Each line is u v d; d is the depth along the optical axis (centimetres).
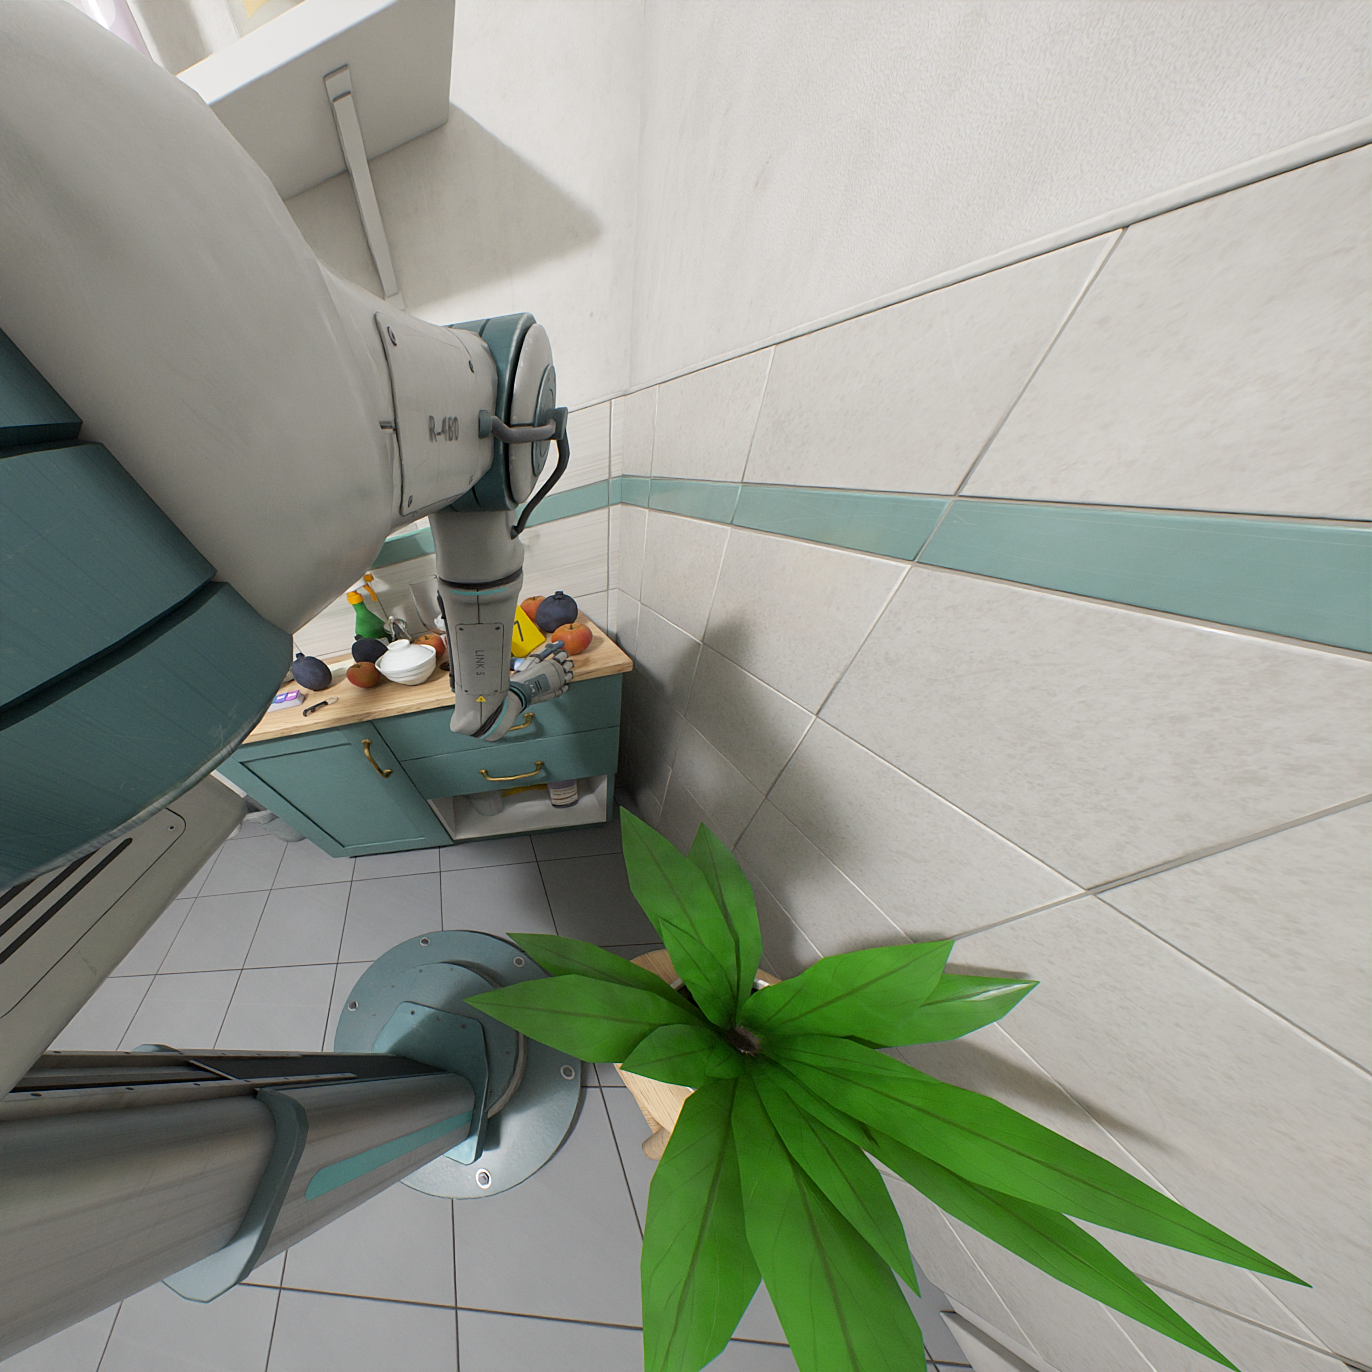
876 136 26.2
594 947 41.7
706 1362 21.1
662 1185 27.5
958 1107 25.1
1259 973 20.4
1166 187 17.4
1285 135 15.0
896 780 36.9
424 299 55.9
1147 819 22.6
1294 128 14.8
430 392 12.3
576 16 40.8
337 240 51.9
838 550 36.1
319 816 110.0
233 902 137.1
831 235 30.3
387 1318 61.7
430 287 55.1
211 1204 24.0
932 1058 42.1
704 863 43.8
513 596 32.5
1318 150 14.1
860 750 39.8
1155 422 18.8
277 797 100.6
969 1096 25.3
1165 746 21.2
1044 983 29.9
